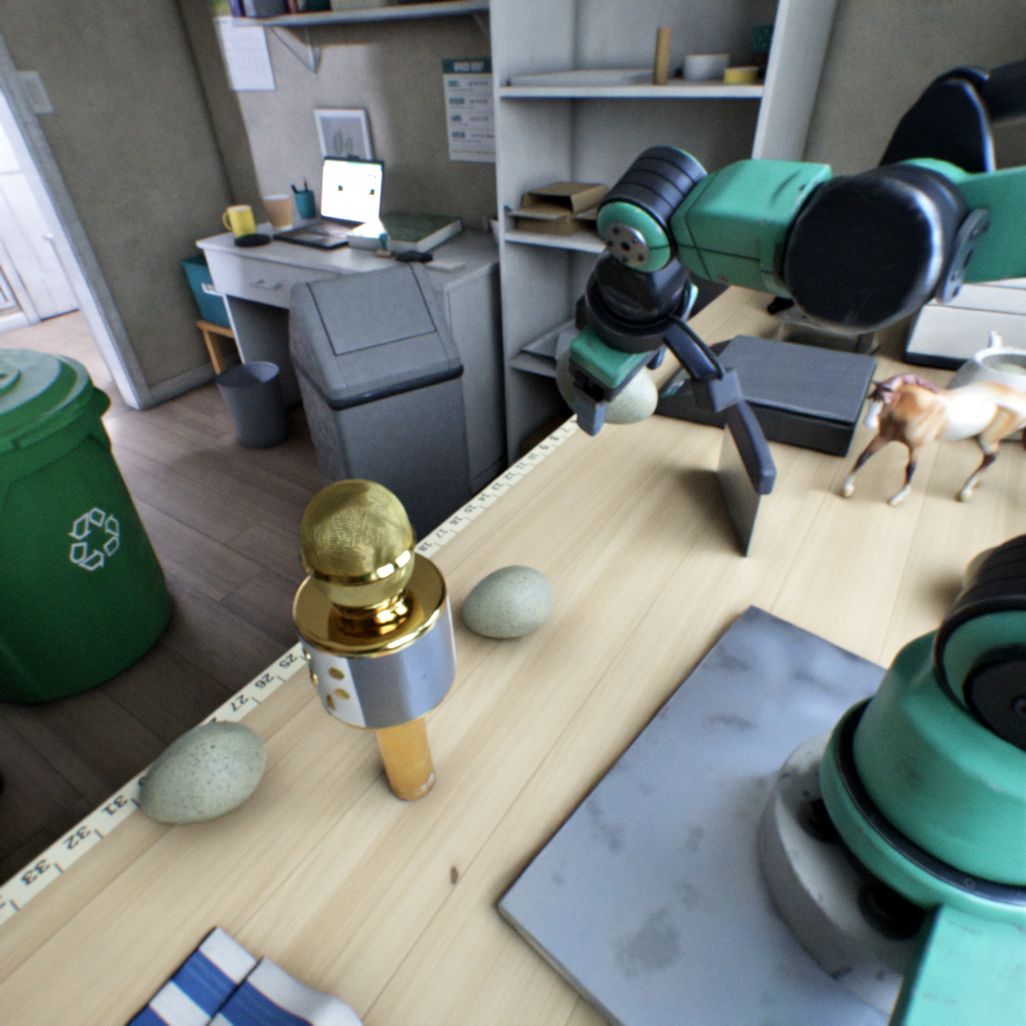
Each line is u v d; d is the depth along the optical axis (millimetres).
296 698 502
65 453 1359
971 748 255
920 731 264
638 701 488
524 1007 336
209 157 2802
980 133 222
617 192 274
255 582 1932
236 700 502
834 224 216
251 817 425
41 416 1294
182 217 2788
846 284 221
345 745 467
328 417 1585
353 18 1892
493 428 2248
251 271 2240
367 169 2215
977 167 227
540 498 708
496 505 701
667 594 580
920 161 222
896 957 298
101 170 2483
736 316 1137
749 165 251
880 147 1527
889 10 1401
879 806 295
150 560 1722
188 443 2640
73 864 404
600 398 399
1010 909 265
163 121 2608
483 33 1914
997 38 1334
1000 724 232
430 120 2162
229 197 2933
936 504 673
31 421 1278
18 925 378
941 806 265
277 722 485
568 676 510
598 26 1714
